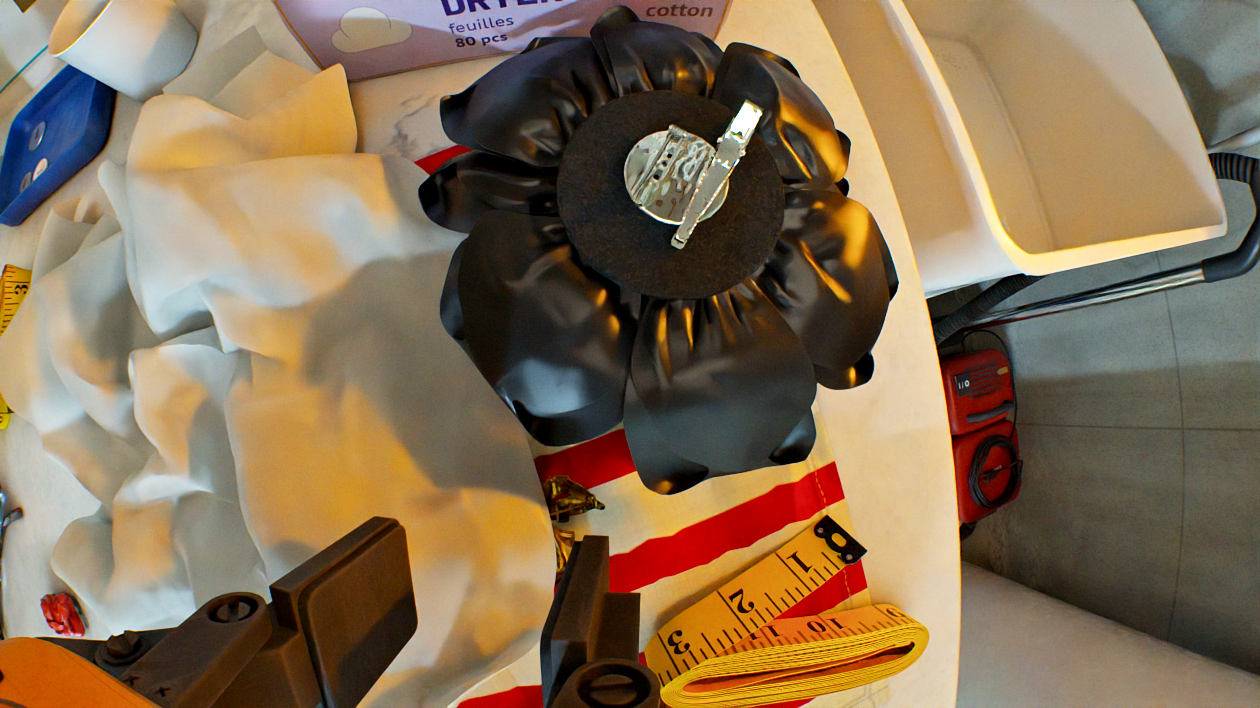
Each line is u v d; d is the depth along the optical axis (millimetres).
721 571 153
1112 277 601
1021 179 568
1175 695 248
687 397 118
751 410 121
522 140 121
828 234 120
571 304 116
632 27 129
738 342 118
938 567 155
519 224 120
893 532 156
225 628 51
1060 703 414
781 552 151
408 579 99
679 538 154
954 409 890
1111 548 622
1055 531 801
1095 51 367
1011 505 966
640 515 154
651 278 117
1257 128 201
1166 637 427
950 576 155
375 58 155
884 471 158
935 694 150
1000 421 906
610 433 157
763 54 133
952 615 153
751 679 132
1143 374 551
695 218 114
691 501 155
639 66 121
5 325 135
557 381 121
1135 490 570
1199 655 275
